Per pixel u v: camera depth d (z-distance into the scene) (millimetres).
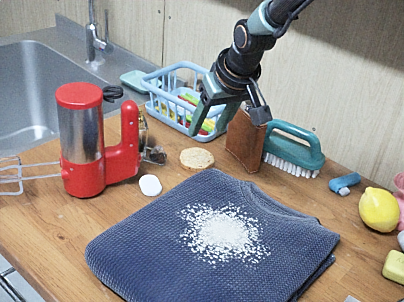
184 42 1181
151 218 732
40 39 1424
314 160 927
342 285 731
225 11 1059
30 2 1600
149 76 1060
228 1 1043
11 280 912
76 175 797
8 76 1416
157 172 913
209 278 641
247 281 649
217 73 712
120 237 692
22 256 716
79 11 1431
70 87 761
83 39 1446
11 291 800
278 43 995
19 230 758
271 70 1032
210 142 1015
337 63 920
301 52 965
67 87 760
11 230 756
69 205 815
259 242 730
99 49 1273
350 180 920
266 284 653
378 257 787
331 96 956
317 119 998
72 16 1466
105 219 796
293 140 979
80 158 780
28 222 774
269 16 603
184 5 1135
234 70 698
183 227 727
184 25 1159
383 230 818
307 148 960
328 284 730
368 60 876
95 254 674
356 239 817
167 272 647
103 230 775
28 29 1675
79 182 805
